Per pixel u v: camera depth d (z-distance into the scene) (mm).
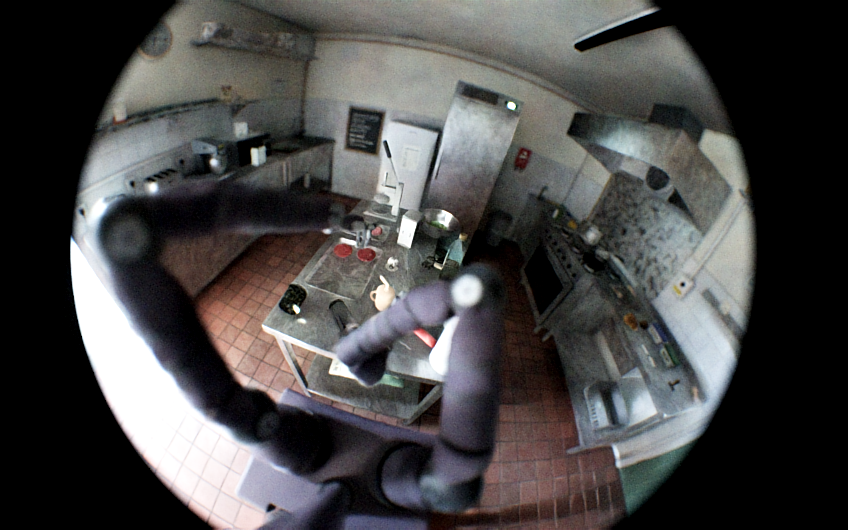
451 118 2066
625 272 1706
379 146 3090
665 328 1091
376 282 1005
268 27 1492
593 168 2476
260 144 1850
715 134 724
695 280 923
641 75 897
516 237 3372
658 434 767
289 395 459
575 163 2753
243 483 251
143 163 908
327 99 2768
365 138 3050
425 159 2506
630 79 1054
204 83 1181
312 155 2627
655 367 826
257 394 288
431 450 366
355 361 463
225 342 1284
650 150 879
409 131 2344
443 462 252
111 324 851
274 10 1330
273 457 265
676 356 822
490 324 307
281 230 349
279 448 275
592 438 1030
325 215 413
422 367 721
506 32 1354
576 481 896
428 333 820
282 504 248
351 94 2706
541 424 1302
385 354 537
